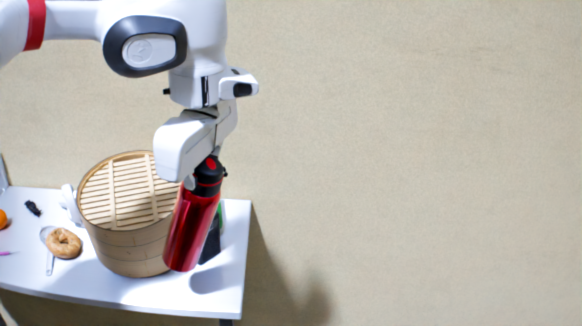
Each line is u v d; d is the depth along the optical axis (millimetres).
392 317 1536
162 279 991
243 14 1012
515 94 1110
